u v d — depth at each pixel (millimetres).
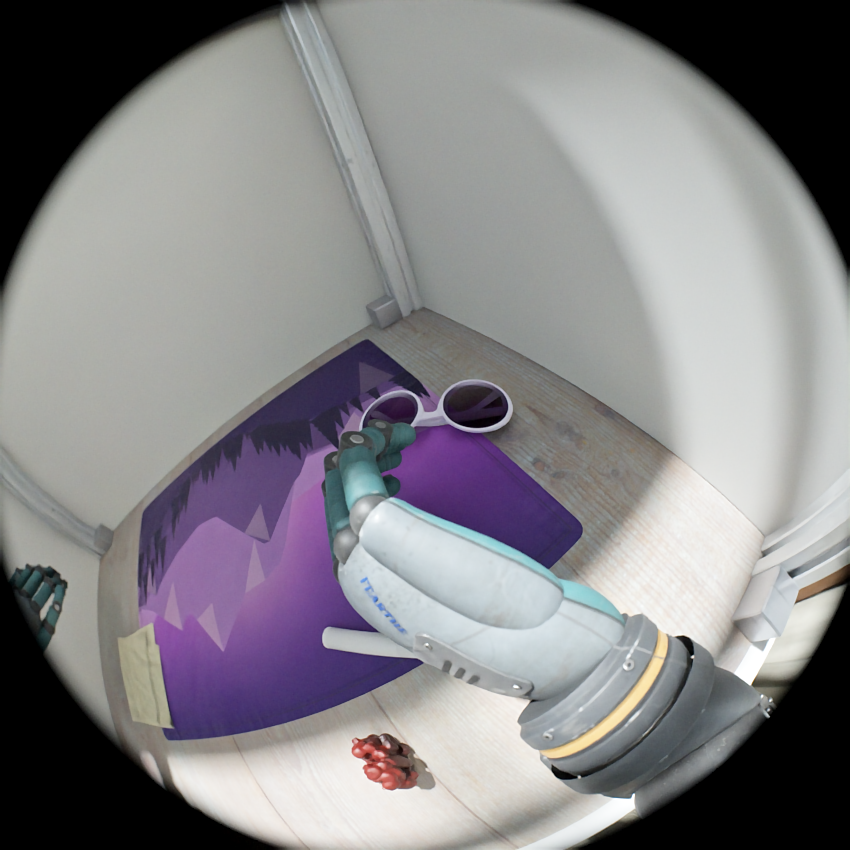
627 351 177
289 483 262
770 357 72
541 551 168
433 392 297
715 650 76
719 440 131
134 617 178
